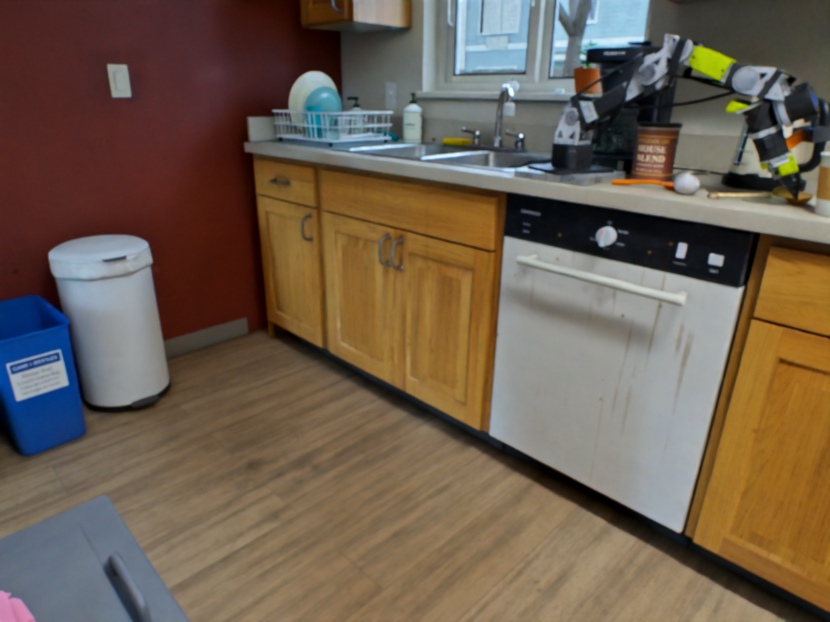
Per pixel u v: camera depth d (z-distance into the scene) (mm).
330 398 2146
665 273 1210
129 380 2007
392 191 1758
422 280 1766
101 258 1829
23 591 629
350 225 1957
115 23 1962
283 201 2230
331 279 2126
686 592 1313
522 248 1465
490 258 1543
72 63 1903
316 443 1869
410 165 1642
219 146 2363
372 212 1854
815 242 1007
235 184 2463
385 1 2178
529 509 1582
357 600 1288
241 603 1274
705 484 1280
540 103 1979
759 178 1258
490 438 1870
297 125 2181
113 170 2093
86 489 1631
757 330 1099
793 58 1422
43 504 1566
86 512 759
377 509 1575
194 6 2134
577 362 1433
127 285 1911
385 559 1405
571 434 1505
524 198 1416
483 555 1421
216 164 2375
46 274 2027
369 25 2238
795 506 1130
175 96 2179
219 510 1561
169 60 2126
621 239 1258
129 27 1997
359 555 1416
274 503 1592
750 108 1068
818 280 1002
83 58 1922
